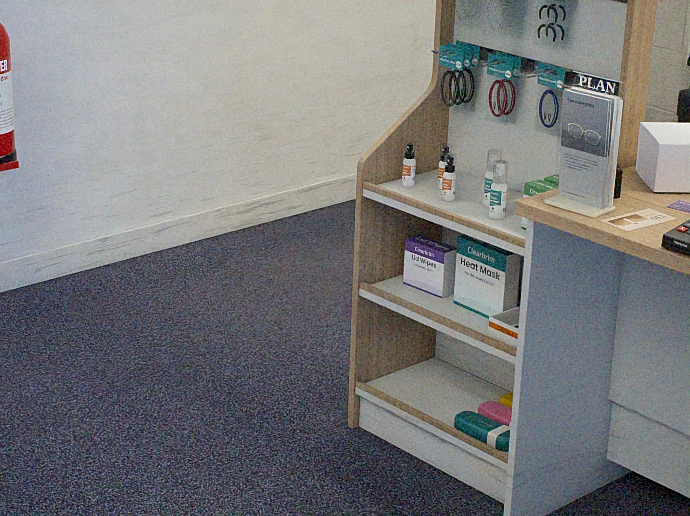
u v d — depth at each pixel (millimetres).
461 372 3545
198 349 3883
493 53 3254
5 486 3191
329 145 4933
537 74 3065
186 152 4527
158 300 4184
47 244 4275
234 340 3944
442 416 3325
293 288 4300
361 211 3298
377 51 4960
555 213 2730
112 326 4005
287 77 4719
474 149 3367
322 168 4942
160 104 4407
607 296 3068
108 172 4349
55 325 3999
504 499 3182
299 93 4774
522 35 3185
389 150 3303
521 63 3199
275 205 4831
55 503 3132
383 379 3495
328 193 4981
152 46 4326
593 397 3142
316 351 3894
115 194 4389
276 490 3211
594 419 3170
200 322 4049
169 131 4459
